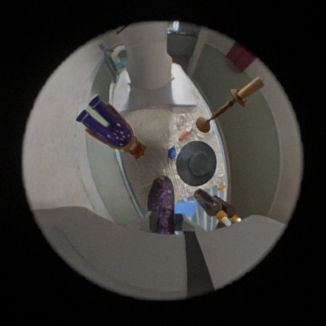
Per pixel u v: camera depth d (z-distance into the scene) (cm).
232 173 93.8
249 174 59.3
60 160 5.8
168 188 12.3
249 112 37.9
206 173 19.4
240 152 70.8
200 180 19.6
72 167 8.5
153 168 19.6
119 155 19.4
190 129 17.8
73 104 7.3
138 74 11.4
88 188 10.9
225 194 20.4
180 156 19.3
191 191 20.0
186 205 18.4
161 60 8.1
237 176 82.9
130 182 19.6
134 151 17.8
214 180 19.9
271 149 24.1
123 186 26.2
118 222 15.4
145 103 17.1
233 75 26.2
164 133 19.2
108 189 17.8
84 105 10.9
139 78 12.8
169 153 18.1
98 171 16.1
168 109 18.8
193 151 19.1
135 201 20.1
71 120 8.0
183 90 17.0
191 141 19.2
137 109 18.1
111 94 18.2
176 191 19.9
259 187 41.7
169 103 17.2
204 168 18.5
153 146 19.3
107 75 20.1
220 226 116.3
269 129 21.2
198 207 20.5
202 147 19.2
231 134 78.4
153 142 19.3
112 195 18.5
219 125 95.2
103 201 14.2
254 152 48.0
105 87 20.9
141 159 19.4
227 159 99.6
